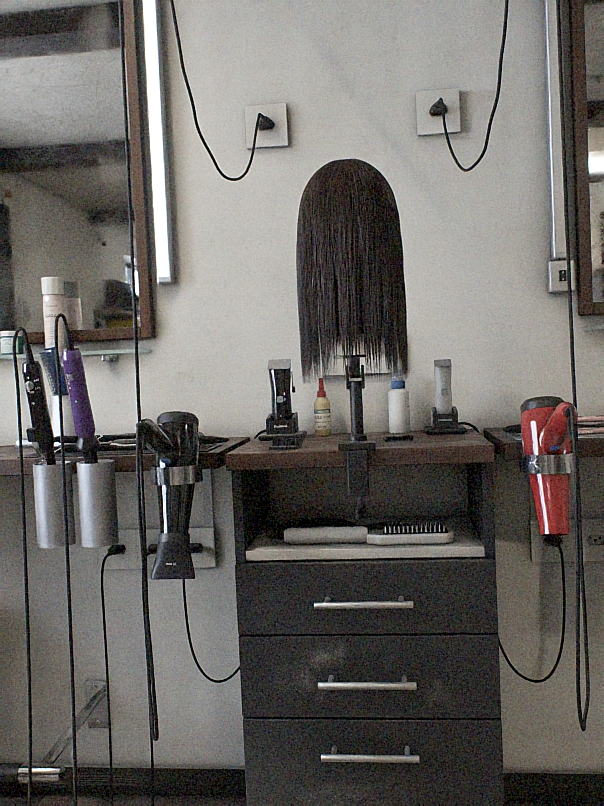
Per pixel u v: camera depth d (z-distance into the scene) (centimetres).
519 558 166.6
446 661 136.8
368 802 139.6
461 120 163.6
